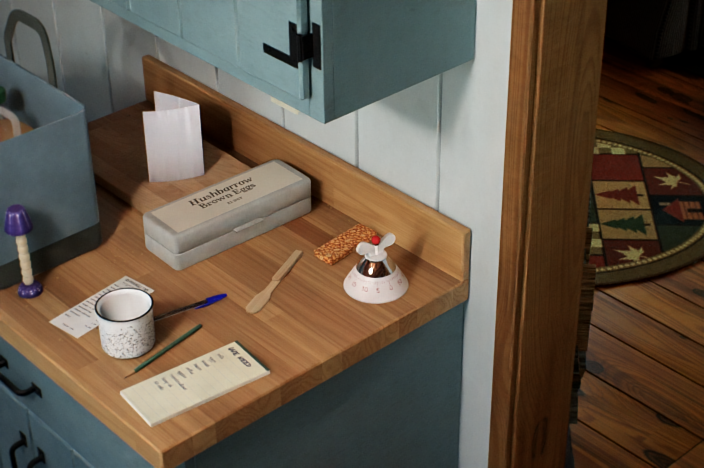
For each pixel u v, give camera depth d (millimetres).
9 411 2529
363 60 2025
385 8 2014
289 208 2546
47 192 2369
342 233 2504
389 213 2477
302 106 2046
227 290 2385
